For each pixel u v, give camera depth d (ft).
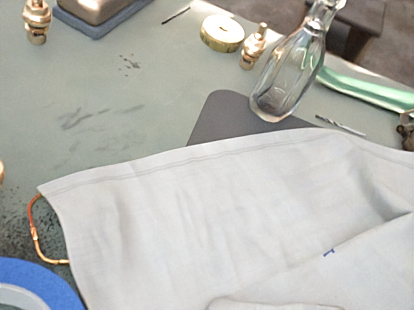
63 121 1.333
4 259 0.954
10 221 1.089
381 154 1.629
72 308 0.929
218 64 1.739
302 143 1.544
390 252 1.215
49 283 0.948
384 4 6.160
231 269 1.151
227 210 1.265
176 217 1.199
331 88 1.833
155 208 1.199
